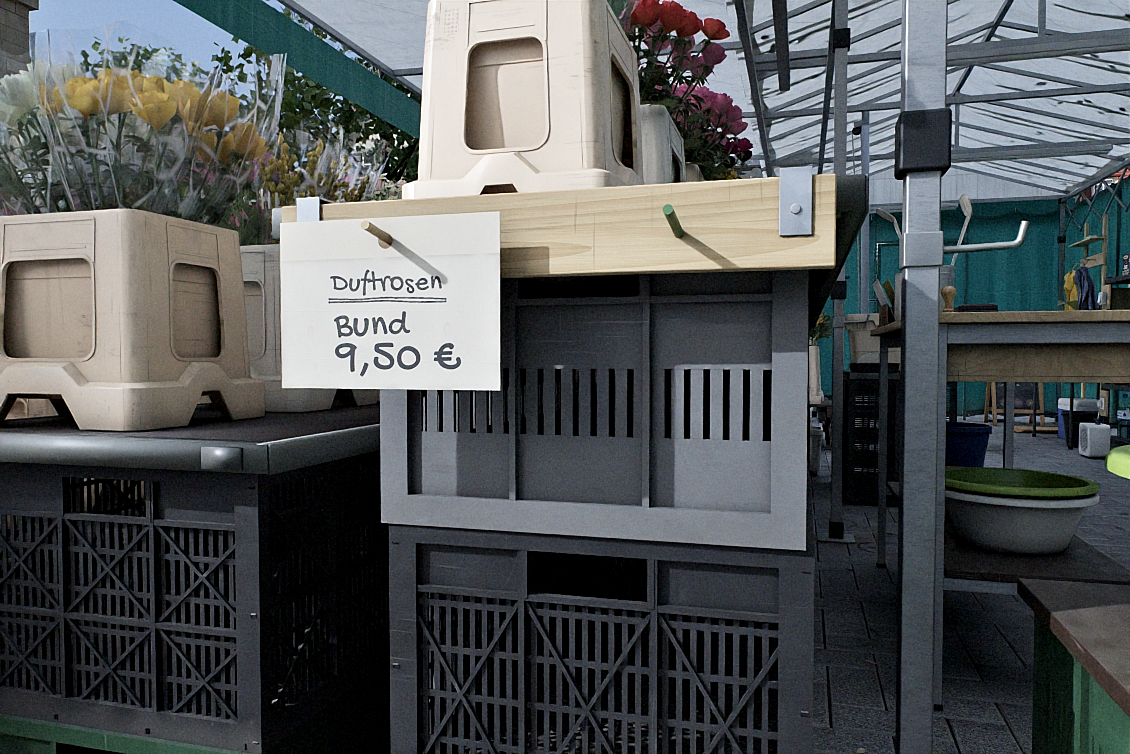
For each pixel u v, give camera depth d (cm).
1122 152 696.2
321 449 88.9
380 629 110.2
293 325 73.3
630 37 134.9
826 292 148.5
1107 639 68.8
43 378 97.2
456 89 91.3
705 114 187.5
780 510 69.3
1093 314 152.4
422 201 71.9
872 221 911.4
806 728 69.8
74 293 100.2
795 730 70.0
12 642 95.2
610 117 91.9
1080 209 813.8
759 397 70.2
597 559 135.7
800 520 68.8
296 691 92.5
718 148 188.6
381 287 70.7
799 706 69.9
